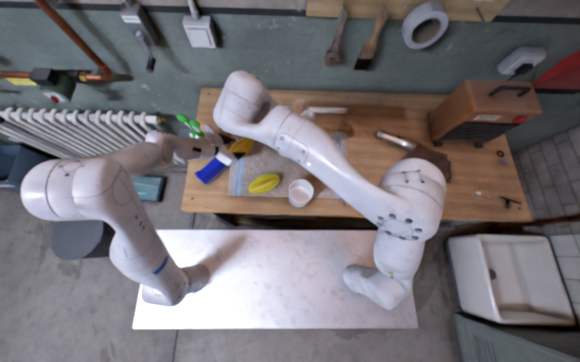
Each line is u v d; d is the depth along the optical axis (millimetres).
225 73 989
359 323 856
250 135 365
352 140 989
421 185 304
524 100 775
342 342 1514
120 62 947
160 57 916
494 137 915
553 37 784
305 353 1493
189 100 1177
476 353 1353
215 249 937
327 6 692
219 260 923
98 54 911
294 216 1533
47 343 1498
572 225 1313
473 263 1428
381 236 455
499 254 1591
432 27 716
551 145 1427
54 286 1606
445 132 901
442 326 1548
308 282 900
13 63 970
